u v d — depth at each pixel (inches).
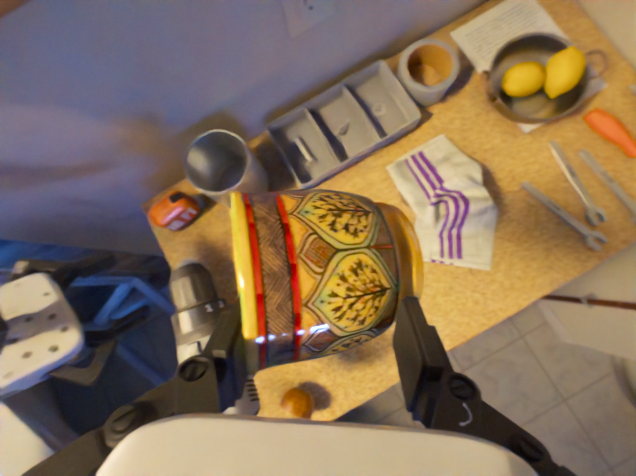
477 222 19.17
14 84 10.89
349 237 4.84
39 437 20.15
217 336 4.66
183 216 19.75
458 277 19.42
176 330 11.94
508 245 19.45
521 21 21.41
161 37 12.14
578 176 19.70
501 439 3.44
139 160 17.88
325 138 19.99
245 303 4.19
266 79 17.41
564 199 19.57
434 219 19.37
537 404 49.71
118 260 58.74
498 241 19.53
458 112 20.91
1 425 20.35
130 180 19.09
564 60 18.45
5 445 20.15
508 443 3.40
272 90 18.53
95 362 12.19
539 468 3.17
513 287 19.08
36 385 54.16
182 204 18.94
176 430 2.66
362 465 2.46
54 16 9.76
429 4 19.06
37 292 11.94
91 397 55.53
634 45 21.62
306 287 4.48
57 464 3.11
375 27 18.33
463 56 21.44
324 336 4.82
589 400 49.20
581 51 19.05
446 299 19.29
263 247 4.43
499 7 21.68
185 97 15.49
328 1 14.62
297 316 4.50
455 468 2.48
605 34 22.83
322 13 15.07
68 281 13.79
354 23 17.10
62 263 13.33
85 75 11.91
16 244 60.88
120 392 55.24
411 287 5.54
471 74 21.21
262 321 4.32
